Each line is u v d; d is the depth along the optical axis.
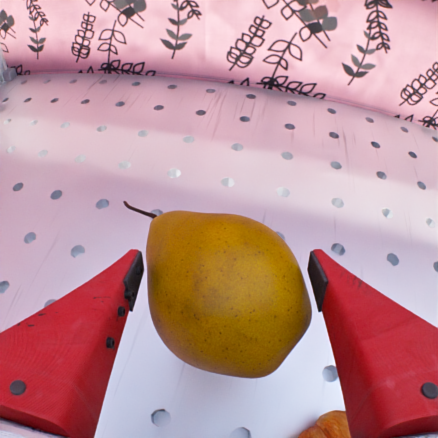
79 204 0.283
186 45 0.379
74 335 0.079
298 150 0.327
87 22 0.373
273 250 0.114
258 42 0.355
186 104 0.378
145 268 0.244
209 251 0.111
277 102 0.383
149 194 0.290
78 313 0.088
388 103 0.365
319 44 0.335
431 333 0.070
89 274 0.240
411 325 0.075
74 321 0.084
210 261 0.109
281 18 0.323
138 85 0.410
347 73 0.353
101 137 0.342
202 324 0.105
